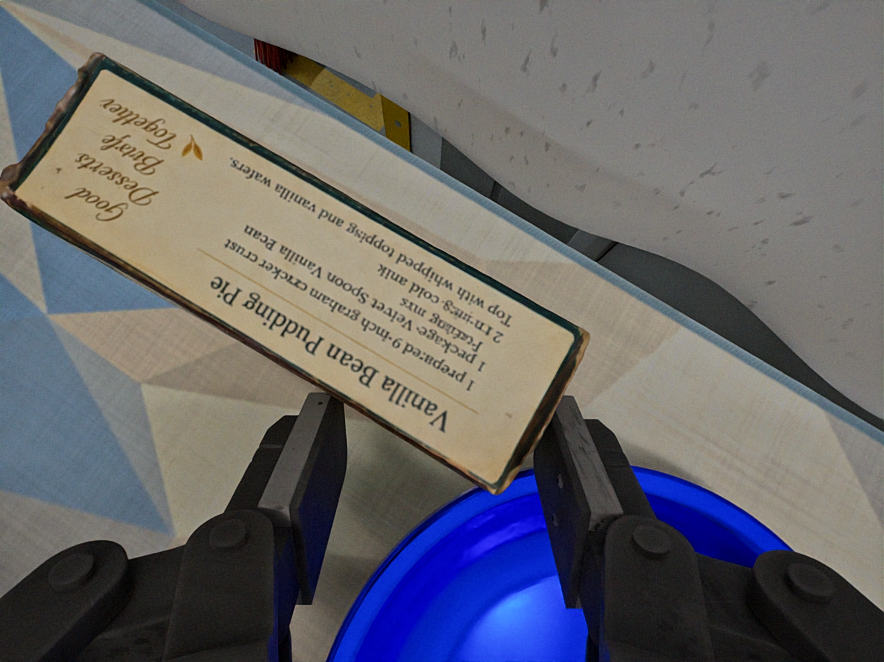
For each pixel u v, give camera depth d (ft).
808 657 0.201
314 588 0.300
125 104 0.323
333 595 0.538
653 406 0.584
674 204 0.504
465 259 0.611
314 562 0.299
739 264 0.556
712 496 0.459
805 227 0.455
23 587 0.218
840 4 0.274
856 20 0.279
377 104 3.267
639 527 0.243
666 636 0.200
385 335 0.297
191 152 0.317
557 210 0.603
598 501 0.270
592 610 0.260
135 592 0.234
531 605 0.507
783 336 0.596
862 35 0.286
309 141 0.634
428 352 0.295
